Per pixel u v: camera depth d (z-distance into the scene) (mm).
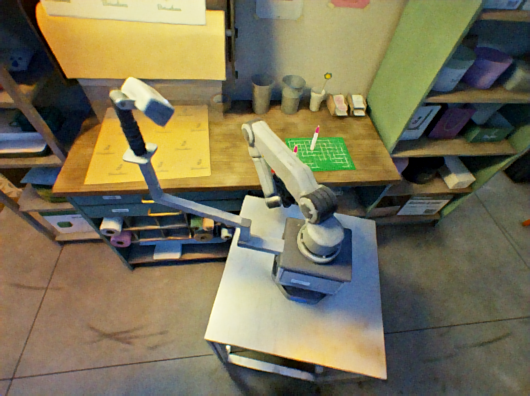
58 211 1567
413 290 1828
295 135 1332
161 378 1423
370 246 1015
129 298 1650
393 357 1572
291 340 801
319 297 840
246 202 1091
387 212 1977
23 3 831
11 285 1640
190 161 1171
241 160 1200
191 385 1415
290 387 1445
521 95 1206
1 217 1904
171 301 1660
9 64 1046
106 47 928
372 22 1261
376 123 1463
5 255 1746
